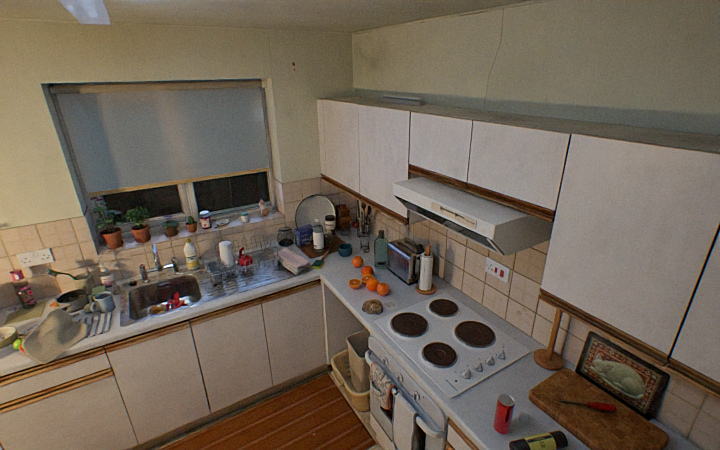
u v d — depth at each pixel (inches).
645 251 39.80
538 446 48.42
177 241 96.32
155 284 91.08
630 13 46.75
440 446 61.36
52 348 68.37
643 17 45.69
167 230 96.12
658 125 46.64
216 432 91.94
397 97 85.10
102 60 77.07
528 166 49.99
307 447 87.99
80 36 74.12
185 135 94.89
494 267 74.60
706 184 34.25
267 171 111.53
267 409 98.00
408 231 99.05
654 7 44.56
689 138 39.81
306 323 97.46
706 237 35.06
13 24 68.81
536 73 59.15
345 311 101.60
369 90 101.79
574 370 62.85
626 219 40.78
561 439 49.21
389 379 69.32
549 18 55.60
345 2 56.67
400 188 65.25
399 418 66.89
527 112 61.93
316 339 101.06
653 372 52.61
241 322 87.25
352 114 88.10
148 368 79.11
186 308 80.55
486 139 55.18
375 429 84.59
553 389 57.51
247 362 91.77
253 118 102.24
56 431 73.49
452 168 62.66
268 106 102.65
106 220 87.99
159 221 100.06
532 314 69.32
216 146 99.61
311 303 96.18
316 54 99.64
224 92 96.37
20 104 72.78
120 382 76.96
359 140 87.77
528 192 50.82
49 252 82.48
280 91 97.87
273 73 95.49
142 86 85.51
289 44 95.23
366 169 87.74
